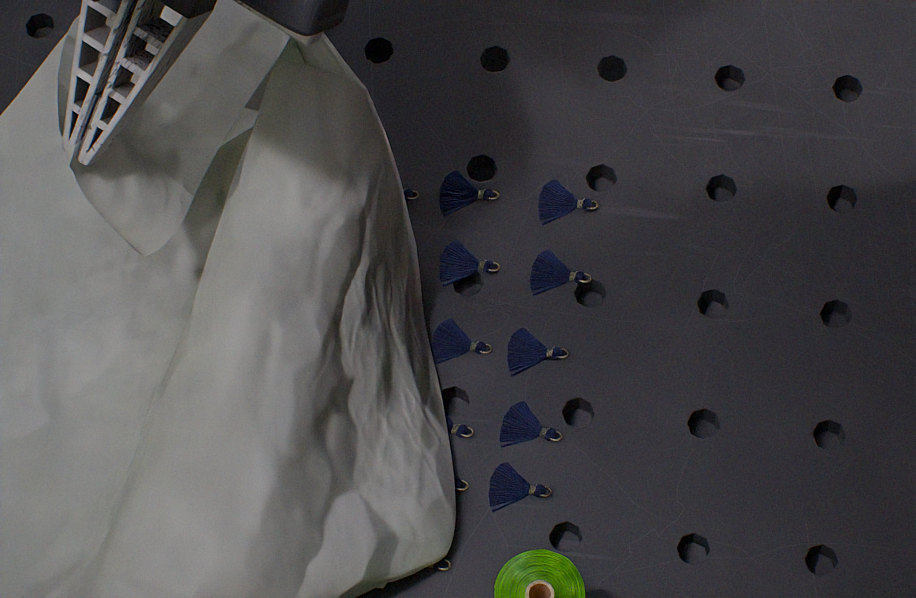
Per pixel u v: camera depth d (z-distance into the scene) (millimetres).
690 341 945
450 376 944
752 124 982
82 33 825
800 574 905
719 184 981
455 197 973
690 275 956
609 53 998
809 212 965
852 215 963
